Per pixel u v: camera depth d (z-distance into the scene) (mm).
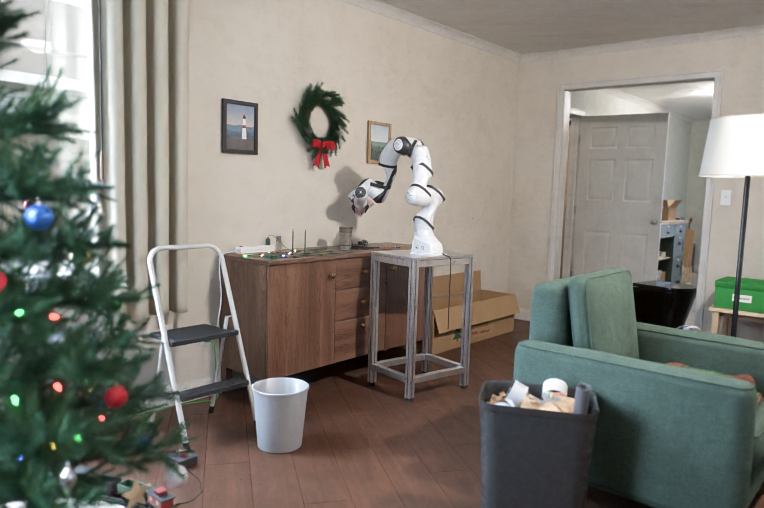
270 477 2625
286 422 2839
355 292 3850
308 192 4063
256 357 3432
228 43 3509
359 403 3560
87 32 2851
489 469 2136
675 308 5194
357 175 4396
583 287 2443
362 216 4473
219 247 3587
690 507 2100
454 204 5330
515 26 4867
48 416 1711
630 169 6772
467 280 3805
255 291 3403
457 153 5295
